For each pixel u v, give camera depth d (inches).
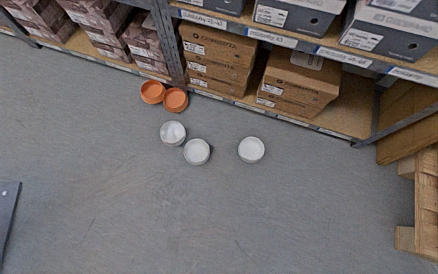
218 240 36.98
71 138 43.63
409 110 36.14
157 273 35.04
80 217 38.07
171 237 37.06
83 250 36.15
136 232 37.28
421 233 33.07
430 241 32.23
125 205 38.93
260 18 25.56
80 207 38.70
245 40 30.42
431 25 20.07
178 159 42.28
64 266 35.24
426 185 35.37
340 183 40.92
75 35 48.81
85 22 37.77
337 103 43.00
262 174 41.38
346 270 35.55
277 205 39.27
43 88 48.00
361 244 37.04
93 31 39.80
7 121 44.86
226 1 26.20
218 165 41.93
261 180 40.94
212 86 42.60
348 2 26.18
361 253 36.52
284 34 25.67
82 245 36.42
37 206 38.67
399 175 41.41
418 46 22.29
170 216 38.33
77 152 42.54
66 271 34.98
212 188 40.26
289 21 24.69
